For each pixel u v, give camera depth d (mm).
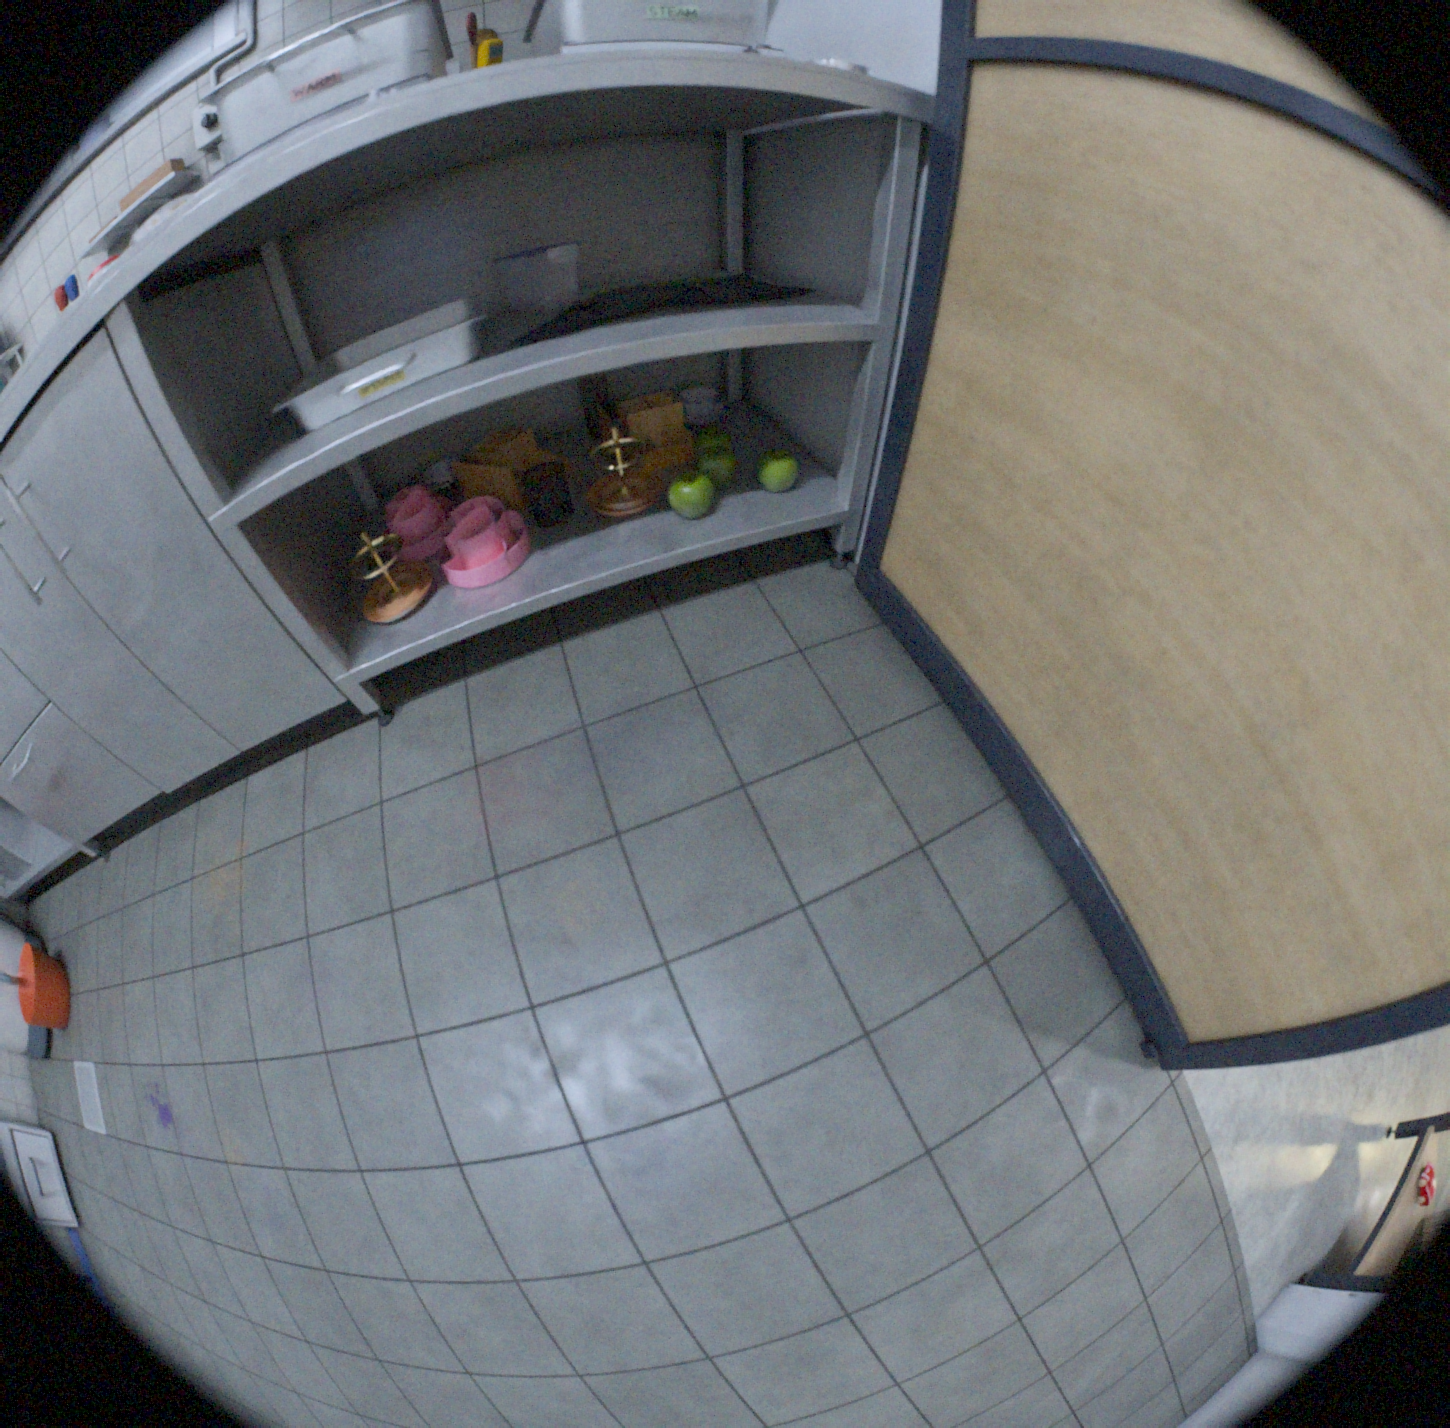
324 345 630
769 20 293
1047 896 640
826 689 847
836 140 447
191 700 506
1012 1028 537
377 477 948
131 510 266
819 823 716
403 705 827
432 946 595
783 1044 546
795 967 603
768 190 660
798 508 876
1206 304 197
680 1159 457
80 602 261
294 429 486
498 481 841
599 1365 238
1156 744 444
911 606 836
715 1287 343
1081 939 597
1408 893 132
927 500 692
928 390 582
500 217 609
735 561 1026
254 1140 340
